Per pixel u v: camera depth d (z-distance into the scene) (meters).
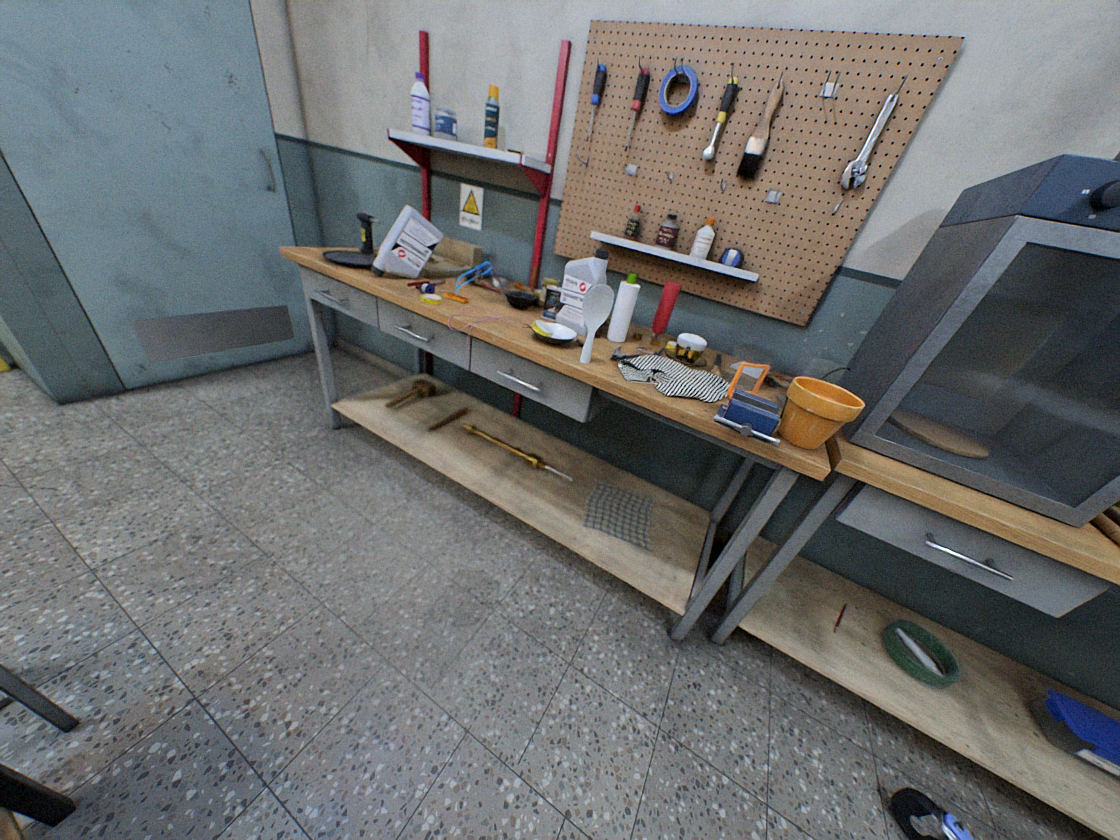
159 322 1.739
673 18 1.061
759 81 1.011
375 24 1.502
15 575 1.012
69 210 1.401
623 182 1.274
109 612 0.983
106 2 1.293
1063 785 0.952
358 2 1.499
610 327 1.176
